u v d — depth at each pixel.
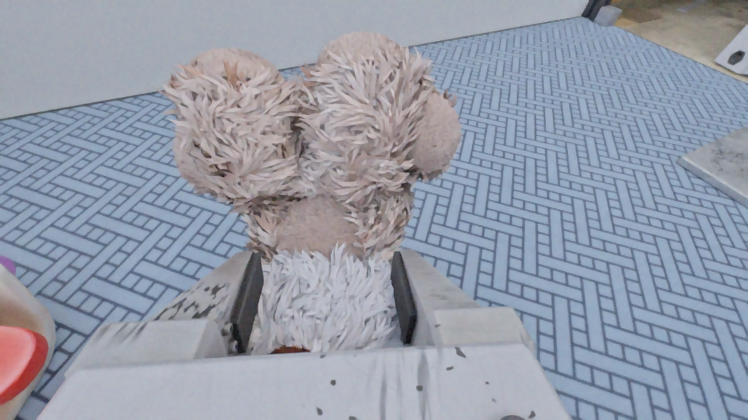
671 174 0.332
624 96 0.433
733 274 0.255
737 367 0.209
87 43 0.321
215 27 0.361
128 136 0.326
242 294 0.081
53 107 0.347
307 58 0.438
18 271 0.226
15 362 0.138
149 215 0.263
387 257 0.122
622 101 0.424
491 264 0.250
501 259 0.253
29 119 0.335
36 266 0.229
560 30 0.577
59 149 0.308
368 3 0.421
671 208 0.300
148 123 0.341
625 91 0.442
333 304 0.093
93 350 0.055
